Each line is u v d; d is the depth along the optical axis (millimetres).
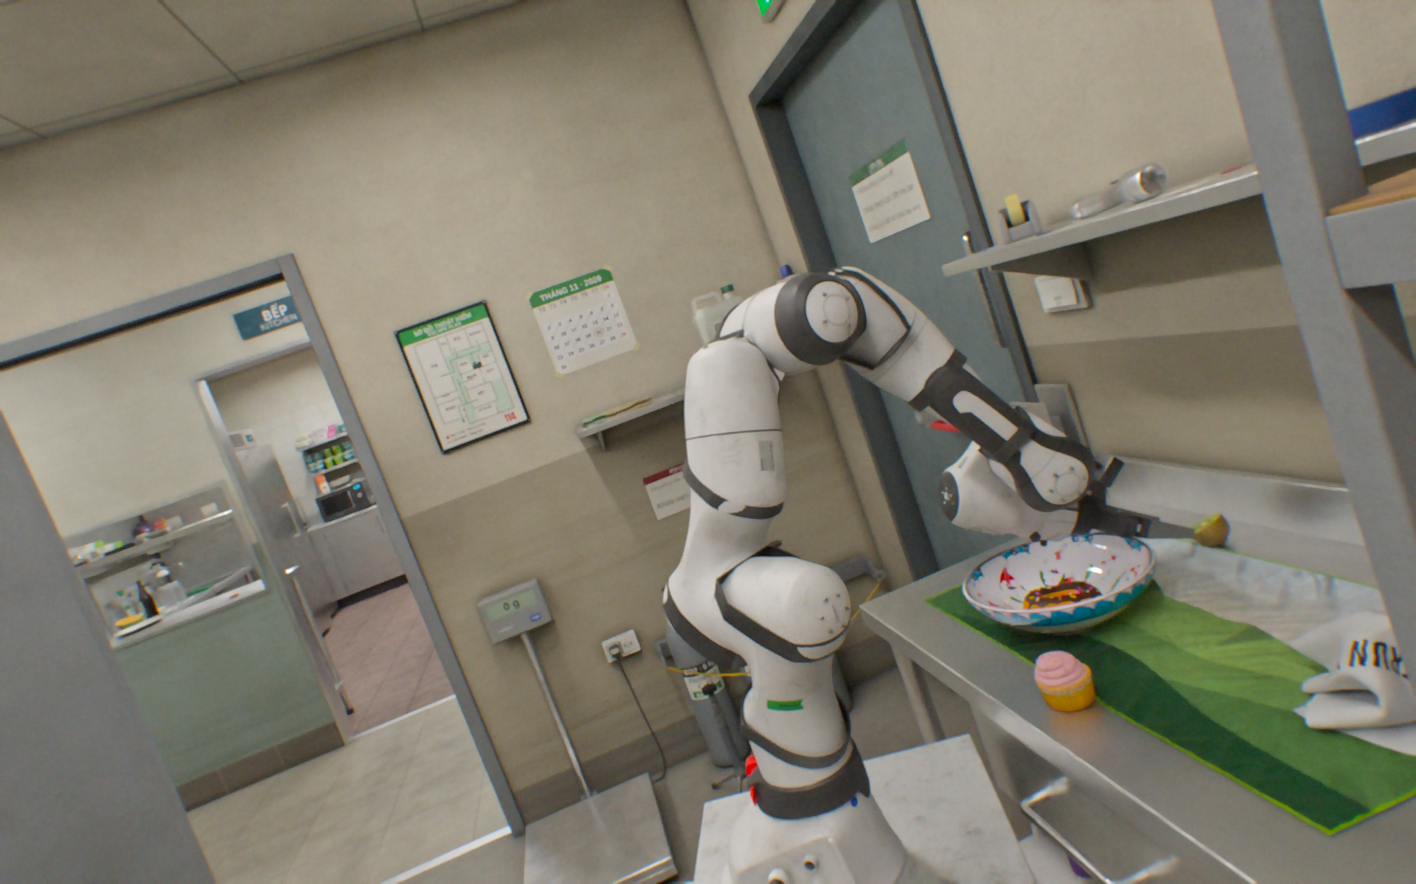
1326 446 1079
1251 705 839
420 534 2753
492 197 2743
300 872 3159
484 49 2717
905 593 1421
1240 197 815
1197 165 1107
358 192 2673
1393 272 471
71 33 2066
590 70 2777
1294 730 787
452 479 2762
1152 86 1130
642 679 2899
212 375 4201
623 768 2902
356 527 8285
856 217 2334
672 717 2923
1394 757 721
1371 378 507
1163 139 1144
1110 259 1324
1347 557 1046
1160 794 766
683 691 2926
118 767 2494
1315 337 529
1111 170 1254
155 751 2753
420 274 2716
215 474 4194
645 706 2905
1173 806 747
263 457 7771
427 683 4898
